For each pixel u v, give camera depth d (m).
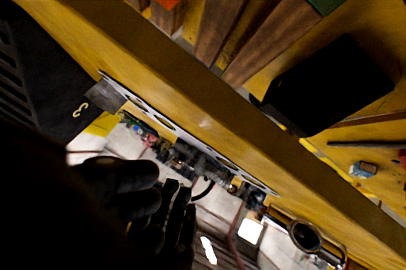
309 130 0.485
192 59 0.110
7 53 0.160
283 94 0.443
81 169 0.068
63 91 0.232
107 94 0.206
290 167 0.121
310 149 1.766
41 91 0.203
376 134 0.522
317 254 0.277
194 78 0.108
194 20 0.545
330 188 0.130
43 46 0.173
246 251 23.543
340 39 0.348
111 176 0.077
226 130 0.114
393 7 0.279
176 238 0.237
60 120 0.262
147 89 0.138
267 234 24.156
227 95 0.114
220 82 0.114
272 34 0.352
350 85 0.384
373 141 0.553
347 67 0.368
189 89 0.105
